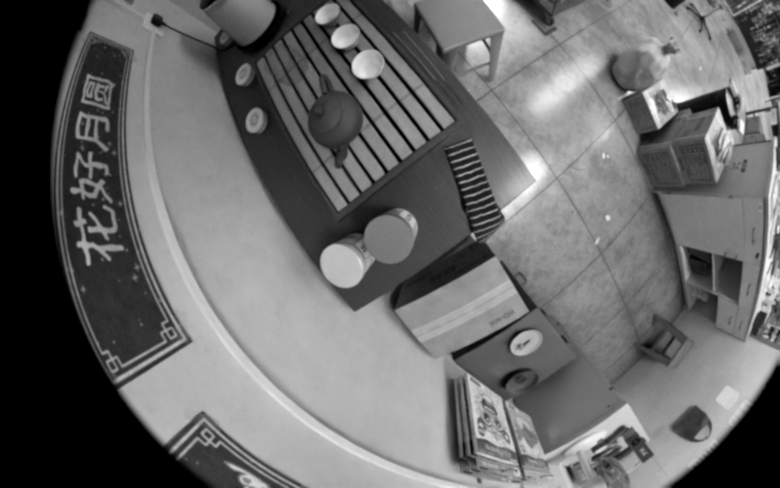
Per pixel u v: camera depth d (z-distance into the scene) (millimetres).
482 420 358
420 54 453
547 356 651
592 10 1194
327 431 160
